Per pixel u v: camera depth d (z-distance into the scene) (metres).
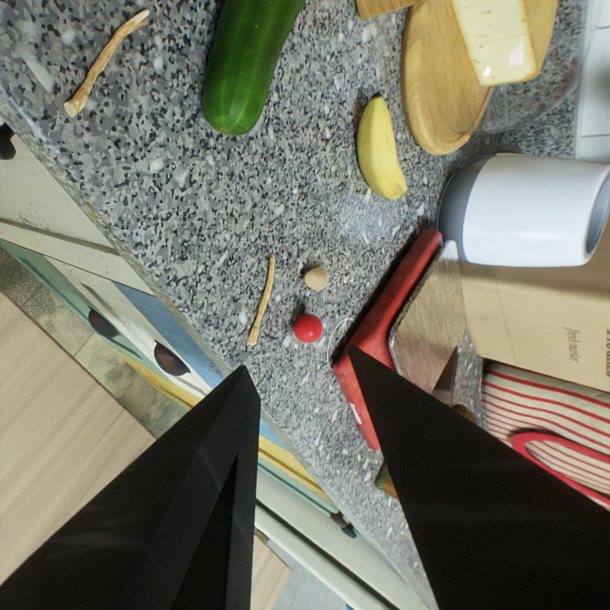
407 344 0.495
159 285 0.306
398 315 0.490
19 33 0.215
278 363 0.412
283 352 0.414
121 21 0.247
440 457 0.051
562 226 0.479
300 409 0.453
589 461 0.784
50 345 0.214
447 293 0.543
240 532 0.076
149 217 0.285
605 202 0.524
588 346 0.618
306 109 0.366
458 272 0.552
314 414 0.474
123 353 1.205
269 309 0.387
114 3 0.243
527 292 0.587
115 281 0.590
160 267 0.299
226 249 0.337
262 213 0.356
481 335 0.739
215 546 0.073
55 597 0.052
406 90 0.446
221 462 0.076
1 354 0.199
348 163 0.422
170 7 0.265
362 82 0.410
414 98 0.447
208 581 0.071
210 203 0.317
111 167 0.260
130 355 1.137
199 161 0.303
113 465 0.254
